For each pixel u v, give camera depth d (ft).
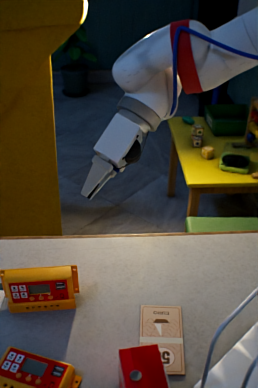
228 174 6.084
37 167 5.478
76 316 2.324
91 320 2.304
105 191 8.555
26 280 2.212
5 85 4.645
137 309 2.372
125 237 2.873
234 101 8.758
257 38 1.894
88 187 2.255
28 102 4.941
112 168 2.267
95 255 2.727
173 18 12.430
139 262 2.680
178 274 2.597
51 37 4.572
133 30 12.596
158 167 9.319
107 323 2.289
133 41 12.819
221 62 2.022
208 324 2.285
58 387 1.861
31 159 5.375
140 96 2.250
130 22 12.446
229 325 2.277
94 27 12.479
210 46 2.015
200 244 2.821
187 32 1.969
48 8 4.330
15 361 1.965
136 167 9.308
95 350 2.145
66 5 4.394
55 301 2.319
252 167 6.252
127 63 2.157
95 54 12.977
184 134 7.075
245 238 2.872
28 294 2.269
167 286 2.516
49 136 5.310
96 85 13.286
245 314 2.338
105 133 2.220
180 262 2.682
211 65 2.042
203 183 5.897
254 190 6.172
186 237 2.878
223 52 1.994
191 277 2.576
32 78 4.801
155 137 10.457
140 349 1.817
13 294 2.255
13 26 4.277
